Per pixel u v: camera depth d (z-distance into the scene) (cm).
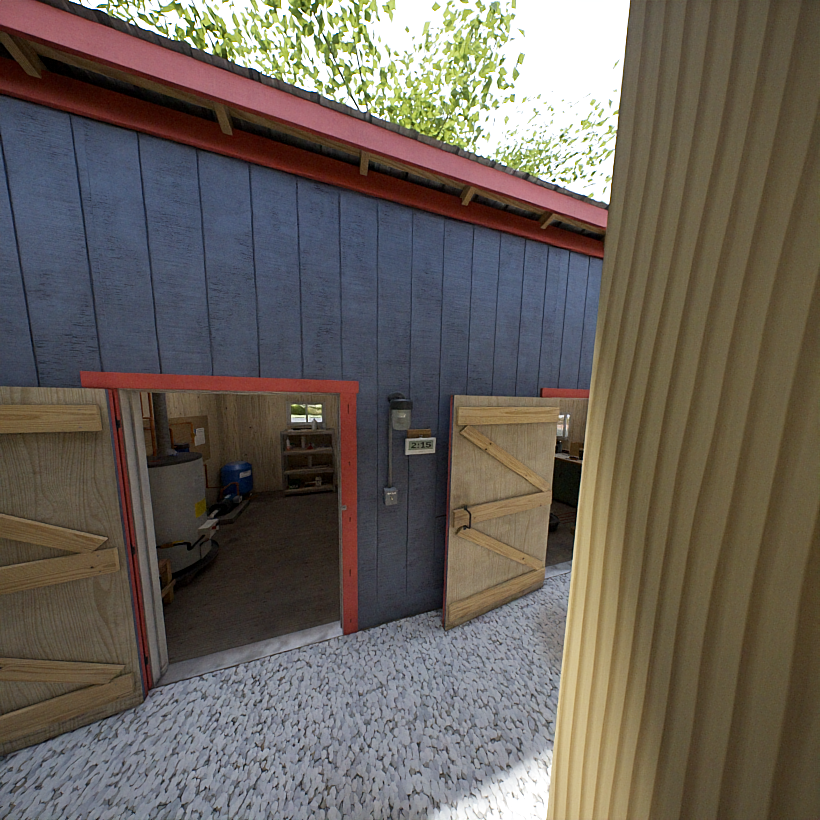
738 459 8.0
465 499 134.2
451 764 88.3
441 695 109.3
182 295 98.7
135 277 93.7
